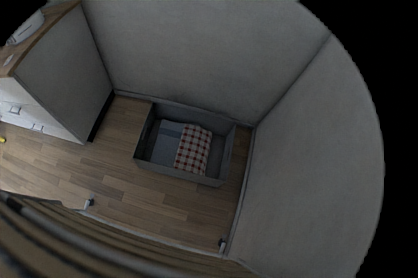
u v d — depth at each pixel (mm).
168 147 1134
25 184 1148
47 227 287
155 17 599
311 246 379
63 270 183
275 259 533
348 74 304
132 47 818
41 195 1134
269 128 959
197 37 668
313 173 477
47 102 659
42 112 707
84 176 1172
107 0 509
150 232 1099
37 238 244
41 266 162
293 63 597
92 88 981
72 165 1189
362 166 261
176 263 426
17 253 154
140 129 1251
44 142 1228
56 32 495
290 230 516
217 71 850
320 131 470
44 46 480
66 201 1130
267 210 740
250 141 1240
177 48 768
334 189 357
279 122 833
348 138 325
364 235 204
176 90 1120
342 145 350
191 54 785
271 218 680
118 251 378
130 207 1132
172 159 1116
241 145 1235
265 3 382
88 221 613
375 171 213
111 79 1154
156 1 508
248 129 1265
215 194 1157
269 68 695
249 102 1001
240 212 1077
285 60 605
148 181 1171
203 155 1139
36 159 1196
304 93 598
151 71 993
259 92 885
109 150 1215
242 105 1055
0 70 375
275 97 867
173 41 727
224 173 1038
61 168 1182
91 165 1190
